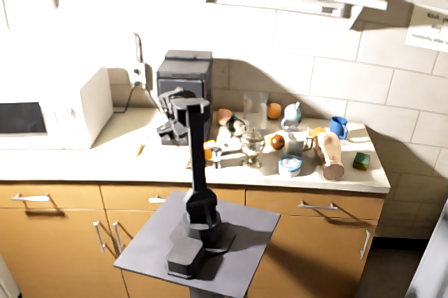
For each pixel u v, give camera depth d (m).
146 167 1.476
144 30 1.574
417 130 2.163
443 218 1.724
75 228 1.589
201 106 1.017
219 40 1.672
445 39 1.798
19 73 1.364
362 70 1.877
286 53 1.766
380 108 2.040
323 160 1.597
